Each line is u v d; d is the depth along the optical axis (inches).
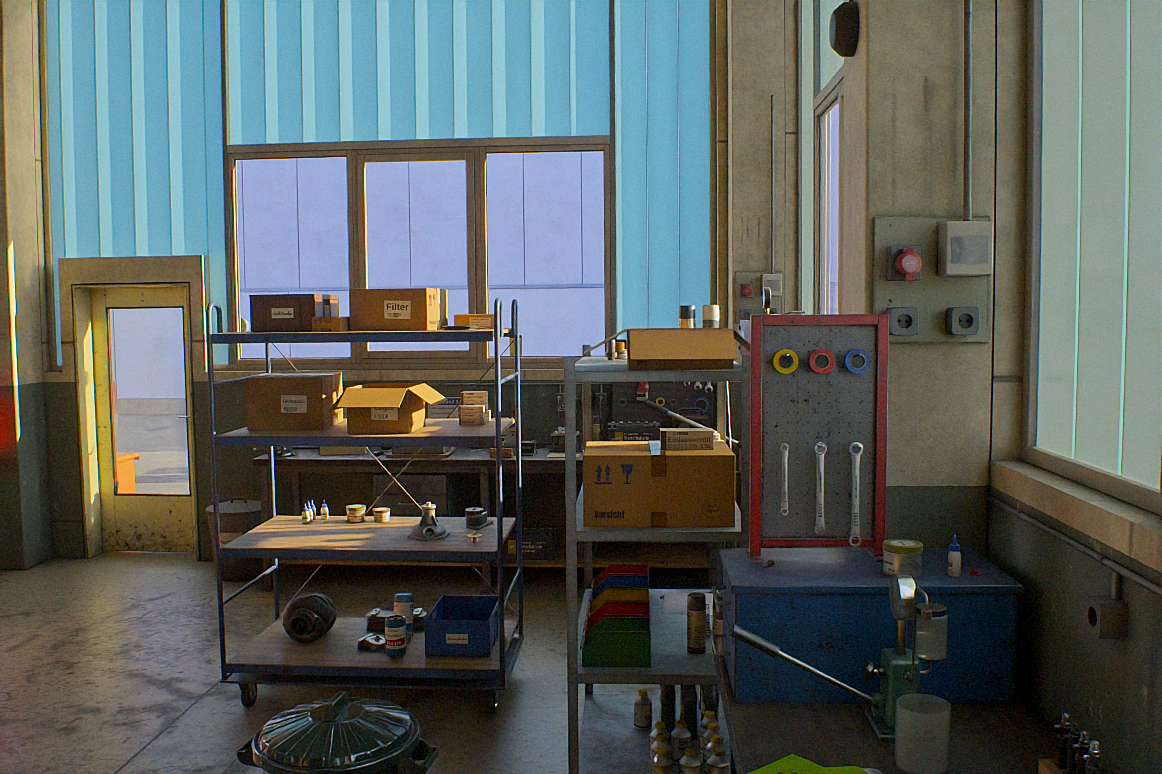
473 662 171.16
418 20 268.99
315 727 110.46
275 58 272.11
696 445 130.27
